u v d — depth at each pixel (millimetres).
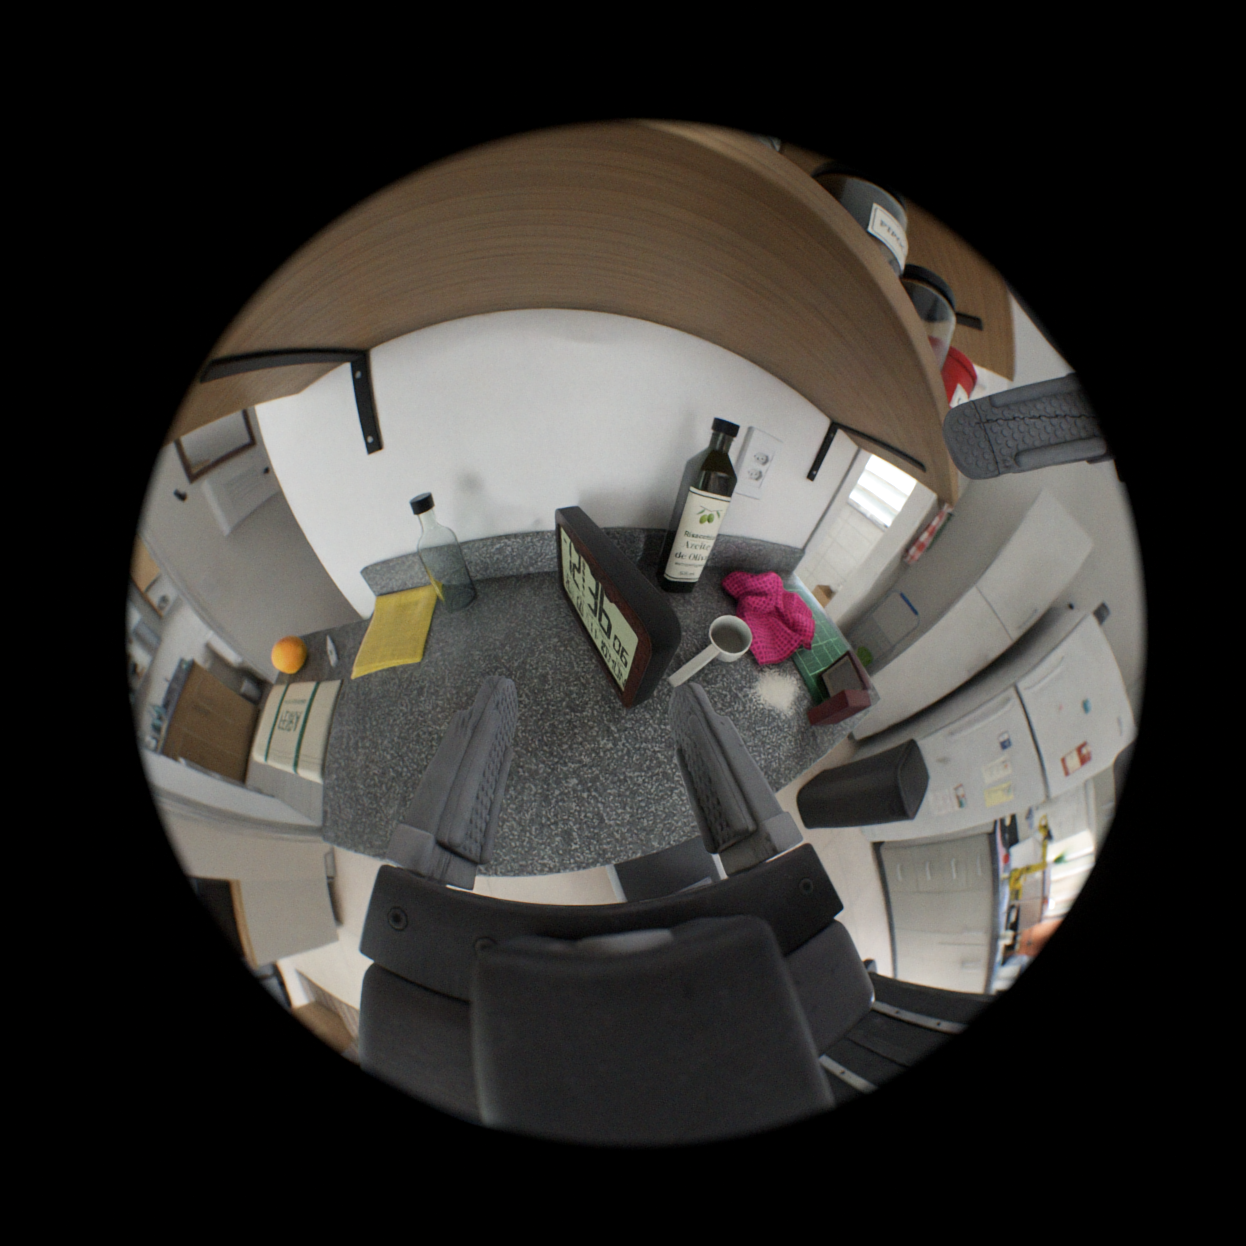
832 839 739
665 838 166
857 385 79
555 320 93
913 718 786
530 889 535
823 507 394
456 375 105
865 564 804
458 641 253
